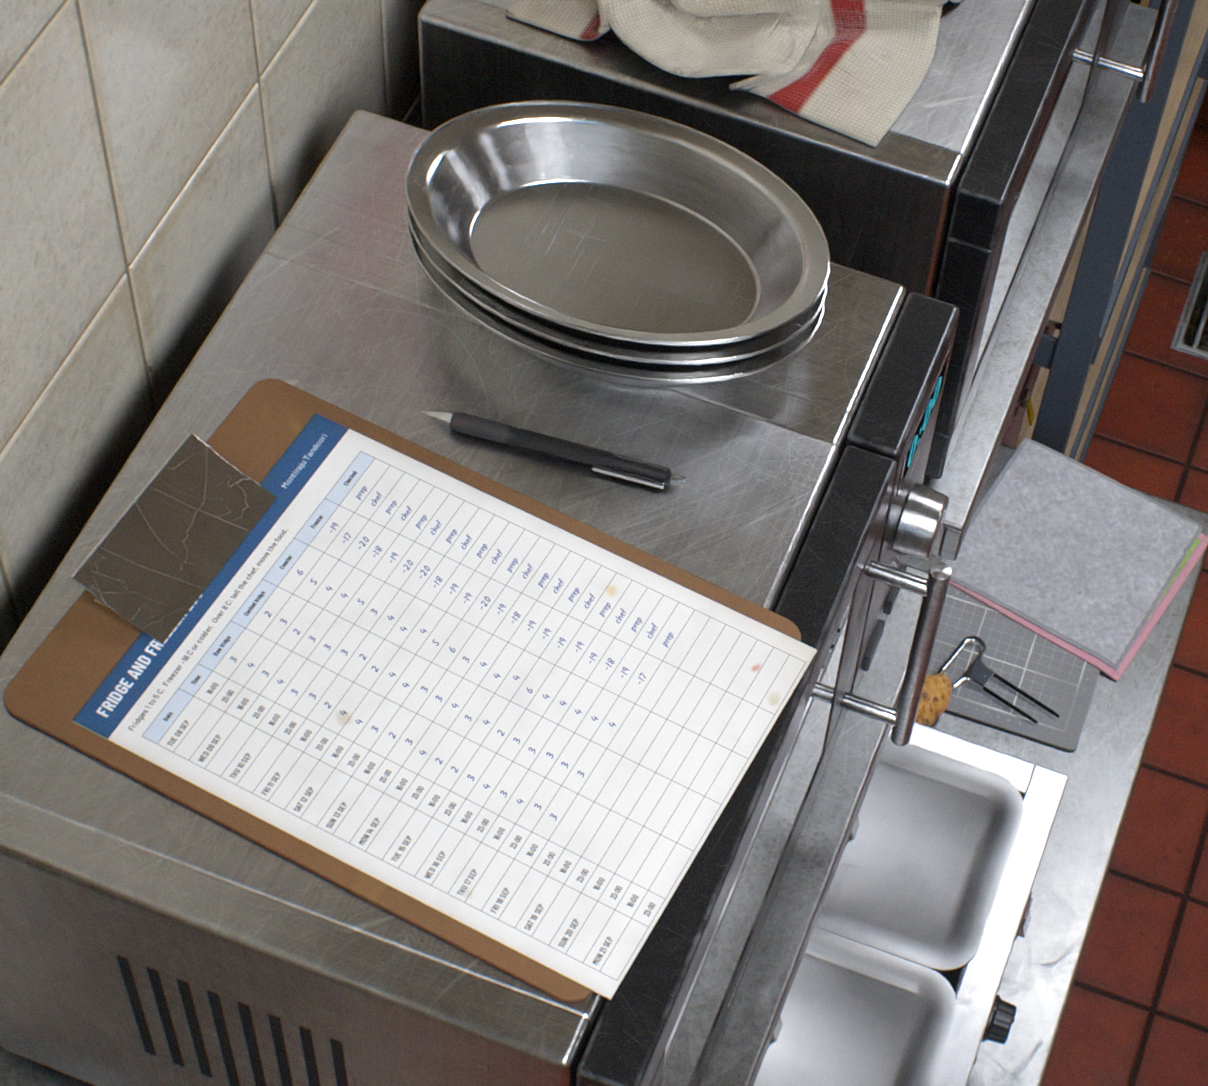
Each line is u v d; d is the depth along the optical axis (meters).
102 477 1.399
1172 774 3.236
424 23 1.499
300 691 1.212
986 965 1.890
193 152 1.375
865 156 1.459
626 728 1.215
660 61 1.464
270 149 1.484
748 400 1.345
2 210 1.181
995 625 2.317
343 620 1.238
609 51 1.490
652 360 1.285
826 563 1.289
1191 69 2.691
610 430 1.325
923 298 1.399
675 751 1.209
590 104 1.366
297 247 1.382
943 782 1.979
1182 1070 2.994
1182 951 3.087
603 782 1.196
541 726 1.212
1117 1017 3.028
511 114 1.360
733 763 1.208
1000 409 1.723
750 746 1.214
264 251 1.380
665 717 1.220
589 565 1.269
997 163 1.465
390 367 1.338
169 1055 1.290
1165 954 3.084
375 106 1.635
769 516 1.301
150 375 1.422
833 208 1.499
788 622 1.259
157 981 1.212
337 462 1.293
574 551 1.273
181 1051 1.279
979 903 1.916
